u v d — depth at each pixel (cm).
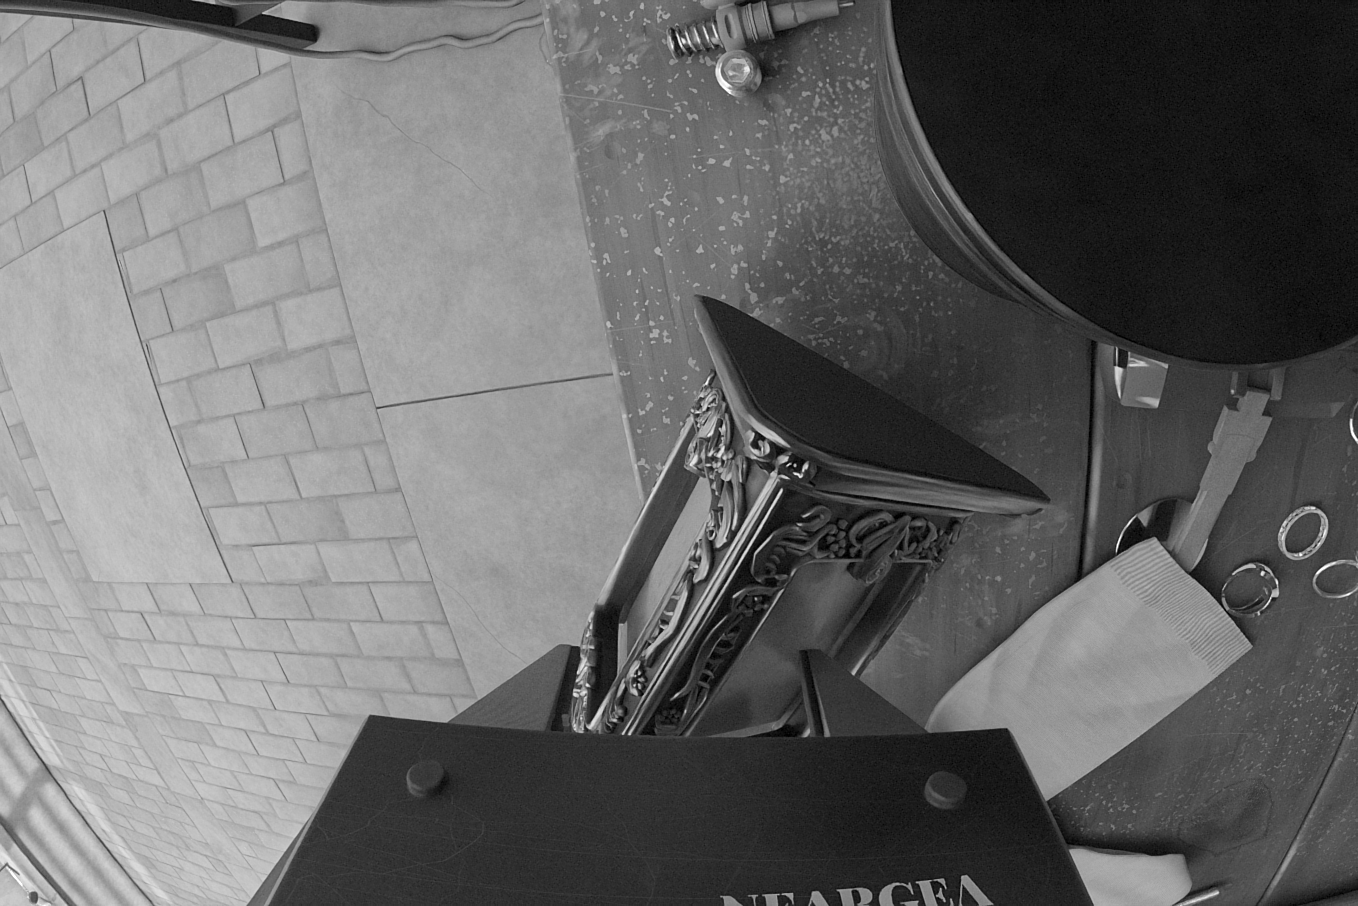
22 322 137.2
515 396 118.0
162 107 108.5
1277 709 21.3
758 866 8.1
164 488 145.9
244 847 212.8
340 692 159.5
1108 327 8.5
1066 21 7.3
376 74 100.1
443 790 9.2
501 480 125.1
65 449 150.2
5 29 106.5
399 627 145.5
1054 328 18.2
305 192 110.6
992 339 18.7
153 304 126.2
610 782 9.5
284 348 124.1
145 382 134.7
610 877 8.0
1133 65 7.2
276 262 117.0
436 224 108.6
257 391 129.0
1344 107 6.4
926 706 24.0
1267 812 23.3
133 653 178.2
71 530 162.7
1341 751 21.5
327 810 8.7
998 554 21.2
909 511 13.4
